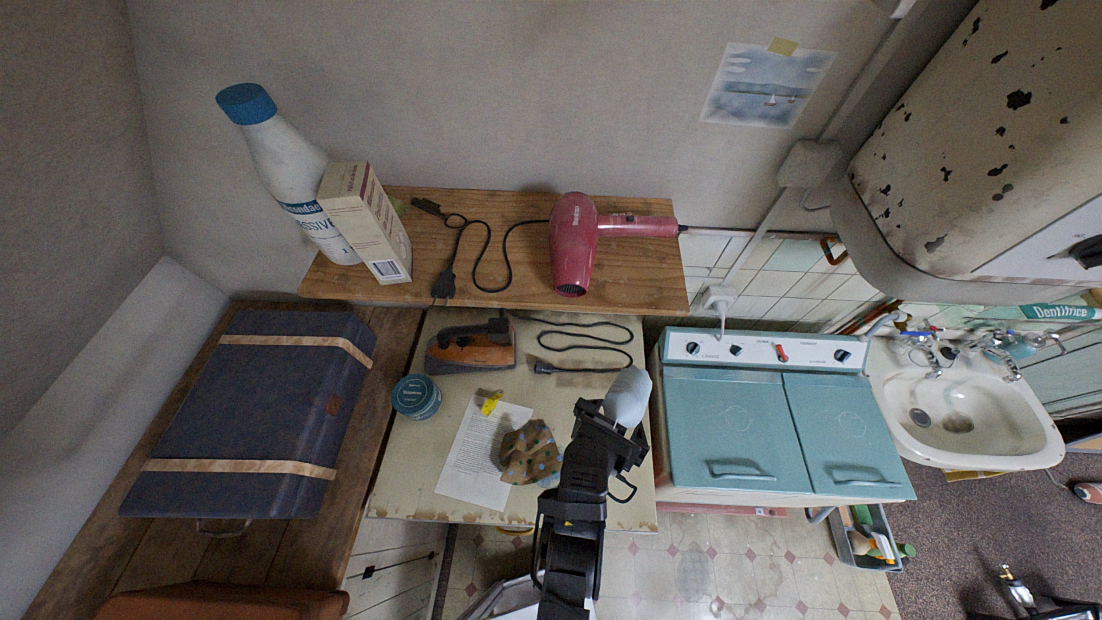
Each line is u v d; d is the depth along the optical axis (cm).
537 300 53.6
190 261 91.4
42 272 53.2
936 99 40.6
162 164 65.3
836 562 143.5
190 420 72.9
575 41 45.6
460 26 44.7
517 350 97.2
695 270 84.0
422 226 61.3
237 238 82.6
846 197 54.0
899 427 91.2
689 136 55.9
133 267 77.3
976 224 37.4
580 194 54.4
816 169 56.5
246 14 44.7
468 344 89.2
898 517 152.9
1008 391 99.3
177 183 69.1
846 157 57.8
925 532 150.1
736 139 56.0
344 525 76.3
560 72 48.8
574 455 42.6
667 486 84.1
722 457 81.7
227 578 71.1
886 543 128.3
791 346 92.4
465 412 87.8
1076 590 140.6
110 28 43.9
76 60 41.8
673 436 84.0
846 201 53.9
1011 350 96.8
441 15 43.8
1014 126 33.2
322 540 74.8
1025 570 143.7
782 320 102.0
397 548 101.3
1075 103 29.3
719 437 84.1
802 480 79.5
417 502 77.2
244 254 87.8
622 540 145.9
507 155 60.4
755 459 81.7
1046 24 31.2
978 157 36.0
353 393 88.1
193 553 73.1
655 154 58.9
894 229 45.1
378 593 91.8
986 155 35.3
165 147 62.1
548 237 54.7
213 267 93.2
